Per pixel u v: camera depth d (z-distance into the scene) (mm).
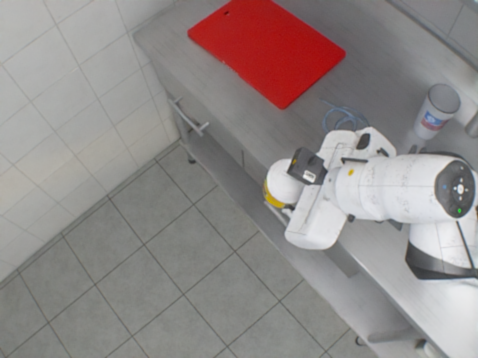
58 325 1738
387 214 510
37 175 1515
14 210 1551
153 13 1347
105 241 1894
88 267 1846
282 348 1673
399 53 1150
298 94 1083
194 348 1687
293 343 1679
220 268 1824
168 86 1307
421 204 451
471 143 1023
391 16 1130
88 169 1734
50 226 1822
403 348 1459
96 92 1437
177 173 2018
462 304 859
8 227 1594
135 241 1889
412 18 1078
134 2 1251
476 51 973
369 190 519
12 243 1689
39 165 1484
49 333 1724
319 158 604
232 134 1064
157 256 1857
